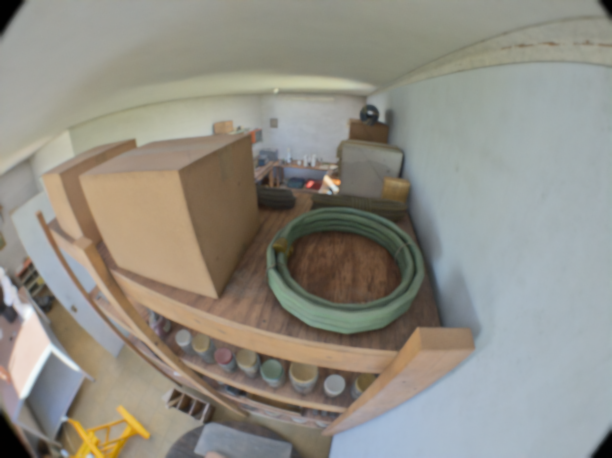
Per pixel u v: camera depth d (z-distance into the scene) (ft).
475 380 0.637
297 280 1.385
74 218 1.220
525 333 0.456
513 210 0.661
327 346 1.021
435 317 1.111
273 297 1.258
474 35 0.586
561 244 0.376
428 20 0.618
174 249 1.026
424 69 1.619
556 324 0.323
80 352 4.578
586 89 0.173
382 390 1.023
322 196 2.130
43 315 4.380
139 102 4.327
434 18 0.577
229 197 1.256
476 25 0.483
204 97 9.068
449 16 0.508
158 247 1.046
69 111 1.469
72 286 3.829
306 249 1.657
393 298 1.051
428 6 0.488
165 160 0.922
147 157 1.025
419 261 1.247
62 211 1.302
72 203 1.168
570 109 0.277
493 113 0.771
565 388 0.173
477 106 0.918
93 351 4.938
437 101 1.542
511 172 0.675
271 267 1.189
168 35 0.741
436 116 1.591
